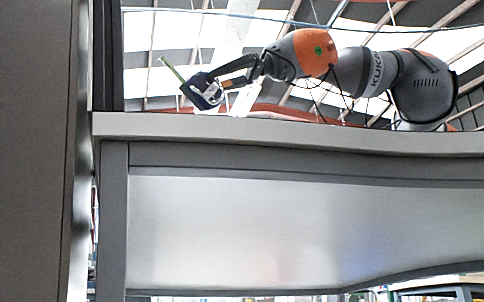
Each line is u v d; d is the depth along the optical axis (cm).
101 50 55.9
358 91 91.6
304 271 141.0
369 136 46.5
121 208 51.2
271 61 92.2
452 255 102.1
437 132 44.9
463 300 190.2
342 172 47.1
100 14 57.5
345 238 91.0
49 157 105.7
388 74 87.6
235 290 201.6
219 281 172.7
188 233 96.7
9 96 111.8
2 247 102.0
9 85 112.7
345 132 47.3
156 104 1054.4
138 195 73.6
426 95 87.5
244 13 409.4
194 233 96.3
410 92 90.1
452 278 194.0
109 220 51.1
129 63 883.6
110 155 53.0
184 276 162.6
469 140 43.9
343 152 47.7
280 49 89.9
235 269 141.6
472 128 740.6
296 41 88.9
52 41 114.2
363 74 88.1
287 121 49.1
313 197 65.9
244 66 90.7
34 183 104.7
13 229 102.7
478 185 44.9
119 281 49.1
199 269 144.8
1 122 110.2
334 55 87.5
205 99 93.5
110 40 57.1
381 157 46.4
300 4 657.8
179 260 130.2
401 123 99.0
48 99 109.8
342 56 92.3
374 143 46.1
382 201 63.4
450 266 114.5
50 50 113.5
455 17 590.1
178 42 810.7
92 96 54.5
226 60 500.8
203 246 108.9
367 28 661.6
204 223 87.5
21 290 98.8
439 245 91.3
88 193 166.0
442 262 113.5
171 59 866.9
